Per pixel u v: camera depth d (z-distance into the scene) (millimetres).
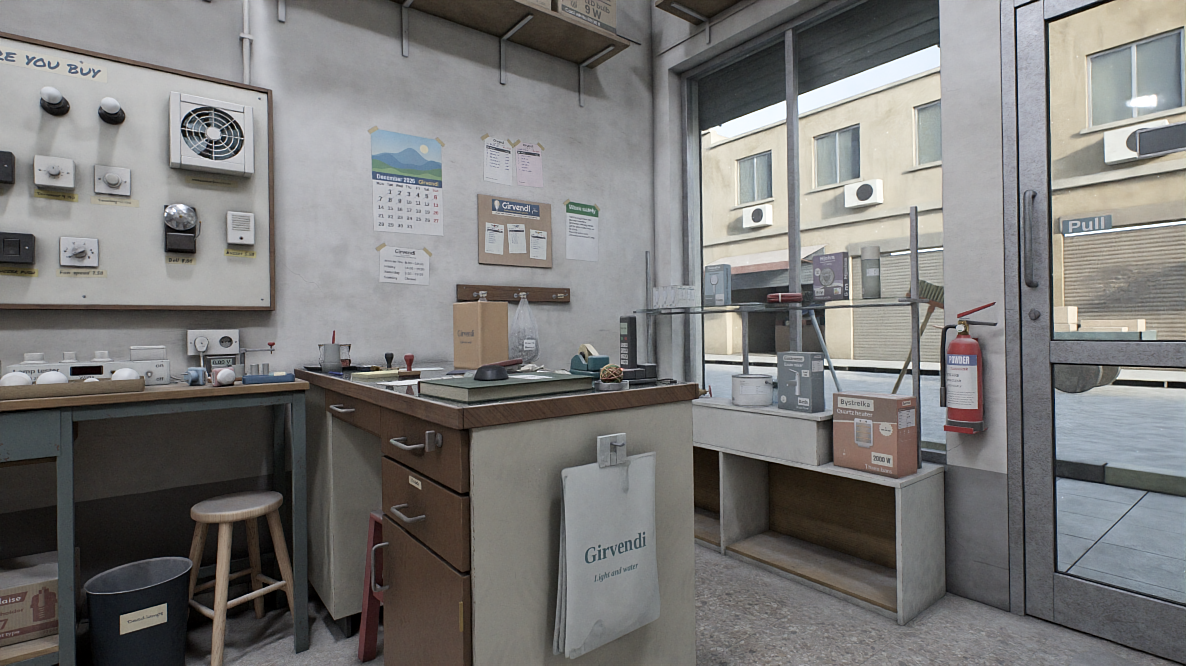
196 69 1975
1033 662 1664
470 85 2608
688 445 1350
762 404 2369
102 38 1824
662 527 1295
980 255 2009
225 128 1947
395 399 1240
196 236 1904
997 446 1974
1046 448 1878
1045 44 1880
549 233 2855
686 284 3258
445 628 1067
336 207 2249
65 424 1446
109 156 1788
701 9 2881
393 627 1302
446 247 2529
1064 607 1846
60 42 1763
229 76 2034
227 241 1957
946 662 1670
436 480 1097
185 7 1958
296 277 2159
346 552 1832
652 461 1226
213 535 1990
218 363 1876
